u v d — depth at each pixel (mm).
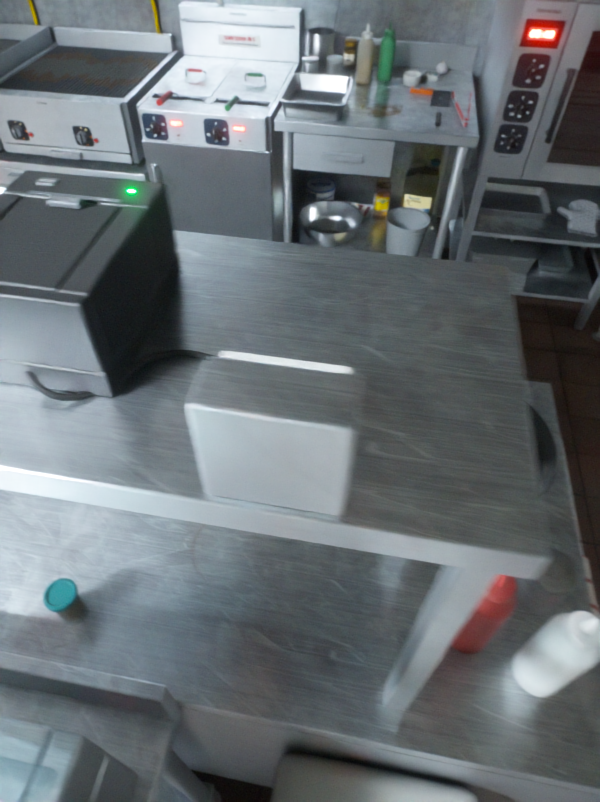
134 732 741
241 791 1429
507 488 397
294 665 799
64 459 411
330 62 2317
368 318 524
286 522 388
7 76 2391
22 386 461
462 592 454
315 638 824
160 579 884
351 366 480
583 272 2678
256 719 762
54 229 440
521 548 366
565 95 1845
